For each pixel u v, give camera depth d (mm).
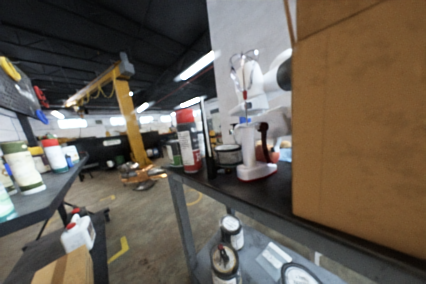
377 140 111
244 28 1848
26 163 444
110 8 2712
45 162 737
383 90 103
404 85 96
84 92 4256
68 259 671
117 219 1445
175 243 1041
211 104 13308
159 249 1006
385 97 103
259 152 363
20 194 455
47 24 2858
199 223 1223
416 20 87
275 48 1626
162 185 2206
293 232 187
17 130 7945
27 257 894
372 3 97
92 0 2513
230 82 2231
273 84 355
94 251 871
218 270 486
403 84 96
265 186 262
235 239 647
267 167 296
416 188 103
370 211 124
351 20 106
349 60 111
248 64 347
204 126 306
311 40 124
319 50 122
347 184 131
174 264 879
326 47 118
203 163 484
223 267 494
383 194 116
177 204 523
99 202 1897
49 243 996
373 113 109
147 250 1011
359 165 122
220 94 2457
